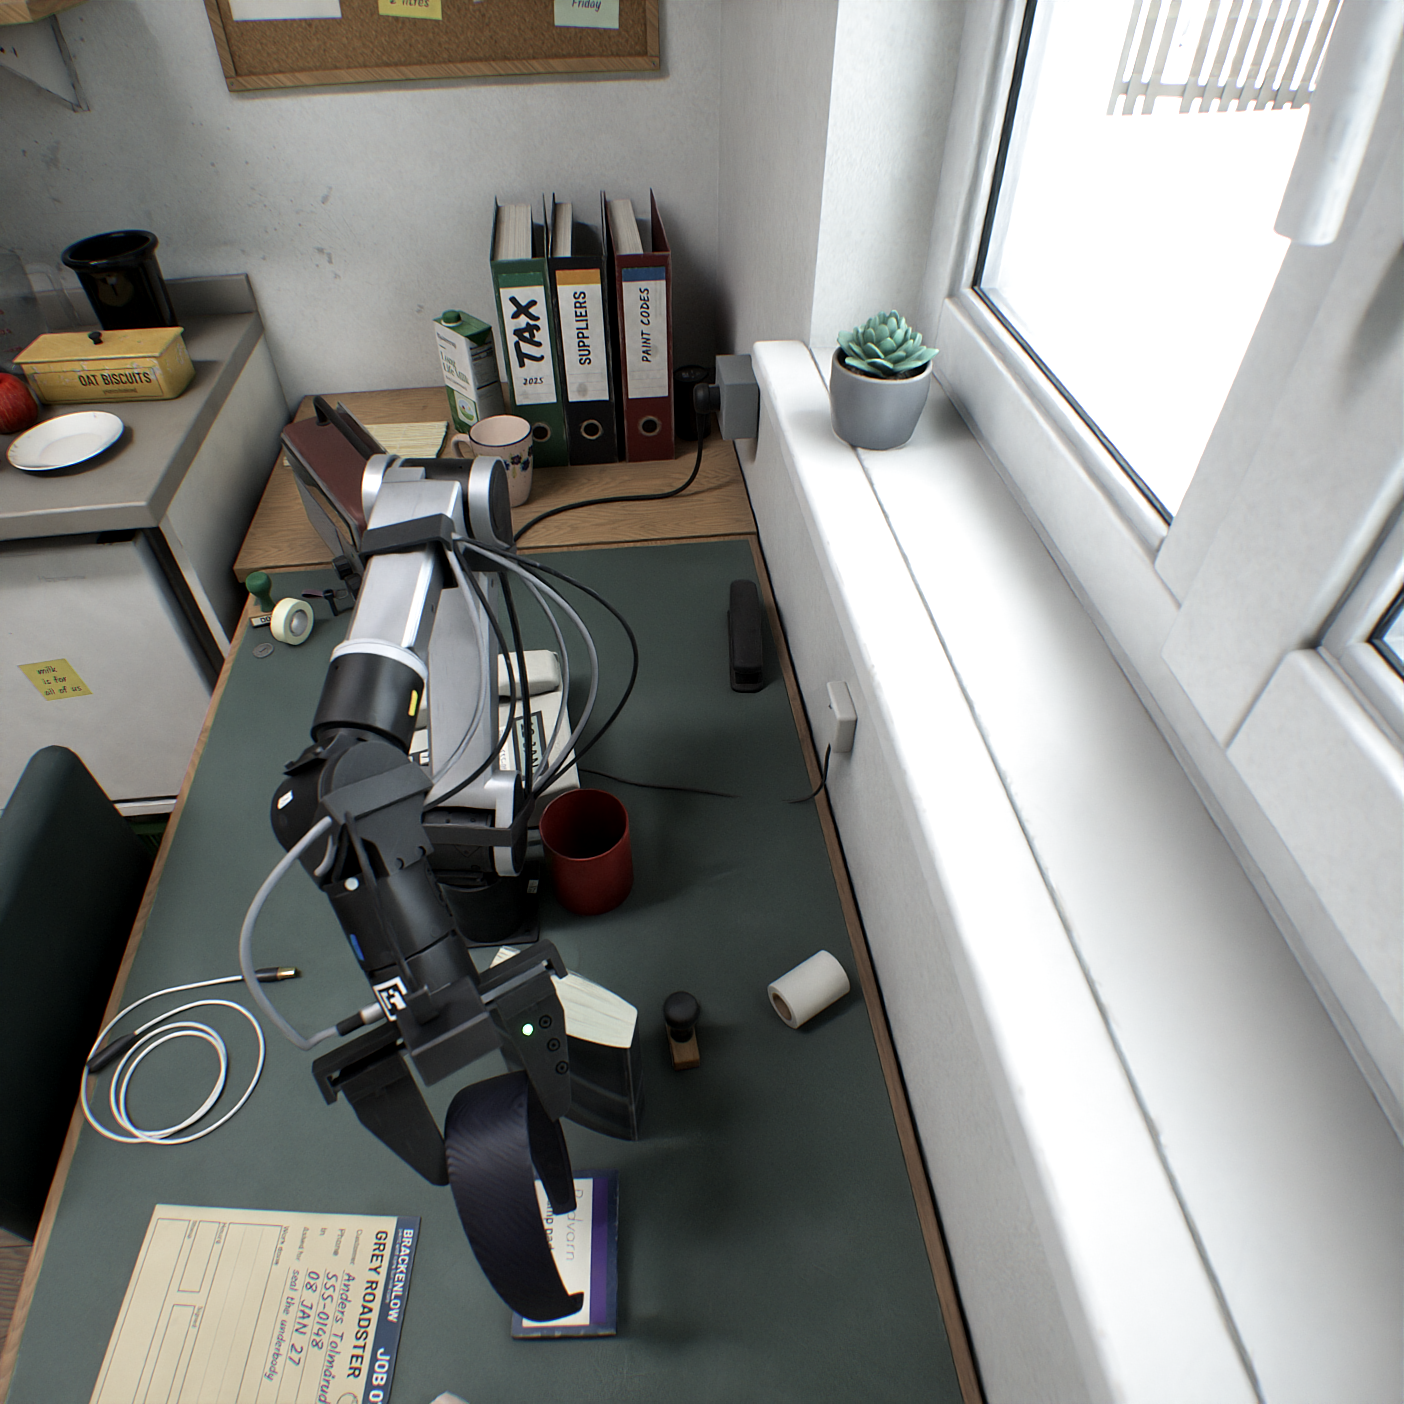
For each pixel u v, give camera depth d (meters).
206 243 1.370
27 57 1.079
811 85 0.787
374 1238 0.653
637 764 0.980
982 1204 0.586
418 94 1.265
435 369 1.568
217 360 1.315
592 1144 0.705
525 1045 0.526
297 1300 0.622
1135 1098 0.383
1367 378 0.333
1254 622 0.411
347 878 0.486
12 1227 0.693
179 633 1.251
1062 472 0.619
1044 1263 0.492
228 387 1.311
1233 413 0.439
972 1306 0.617
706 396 1.203
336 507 1.052
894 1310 0.624
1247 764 0.424
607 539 1.265
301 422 1.171
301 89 1.239
